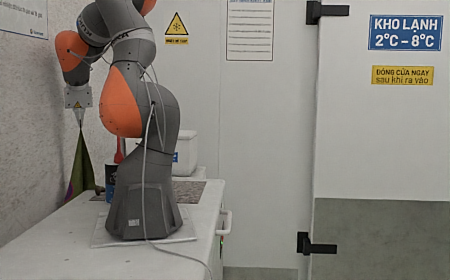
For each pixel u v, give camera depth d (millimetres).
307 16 2515
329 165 2539
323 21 2434
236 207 2694
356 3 2415
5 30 1354
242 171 2663
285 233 2704
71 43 1567
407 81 2459
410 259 2593
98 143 2241
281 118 2612
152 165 1244
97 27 1451
